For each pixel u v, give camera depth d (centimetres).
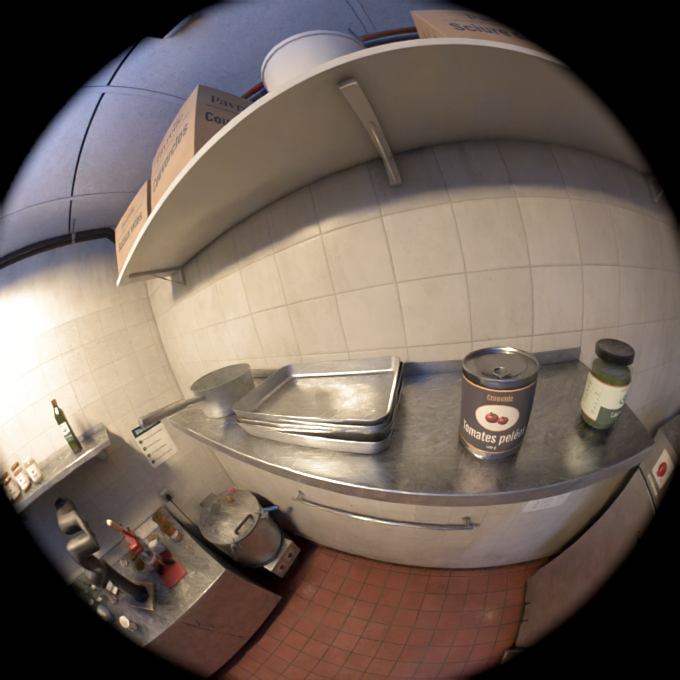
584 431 14.8
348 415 33.1
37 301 30.3
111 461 62.2
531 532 45.7
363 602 72.3
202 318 76.6
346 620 58.6
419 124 22.4
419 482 21.2
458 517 58.6
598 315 23.8
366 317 49.1
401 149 31.3
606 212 14.2
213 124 22.0
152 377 97.7
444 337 43.1
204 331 78.7
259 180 34.9
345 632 48.3
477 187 29.4
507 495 14.9
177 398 111.3
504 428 18.4
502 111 13.3
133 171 43.2
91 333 64.1
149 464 83.5
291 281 54.0
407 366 48.5
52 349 40.9
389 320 47.1
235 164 26.6
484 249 33.6
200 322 78.1
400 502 21.3
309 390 45.1
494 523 52.7
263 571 84.6
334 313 52.1
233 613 41.0
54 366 41.5
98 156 21.6
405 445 28.1
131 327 87.4
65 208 26.9
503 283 34.0
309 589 87.1
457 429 27.7
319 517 98.7
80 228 46.7
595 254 20.4
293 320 57.8
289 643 37.5
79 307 56.6
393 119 21.5
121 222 43.5
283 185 40.1
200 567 51.5
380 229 40.9
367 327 49.8
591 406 14.4
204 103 18.4
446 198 33.1
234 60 17.1
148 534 61.7
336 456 29.3
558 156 16.2
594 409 13.7
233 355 74.7
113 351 76.4
